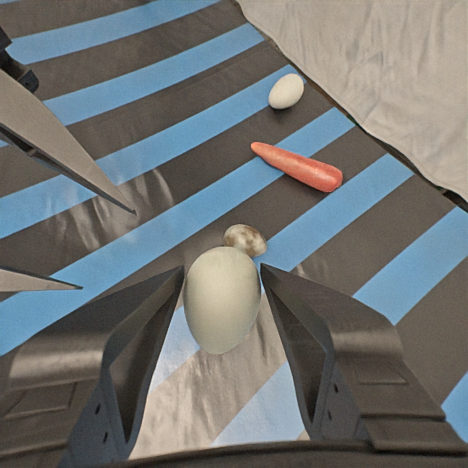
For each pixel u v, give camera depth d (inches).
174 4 20.53
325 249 14.01
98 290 12.15
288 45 19.16
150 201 14.17
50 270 12.34
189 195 14.55
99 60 17.69
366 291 13.30
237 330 4.87
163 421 10.55
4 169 14.10
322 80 18.55
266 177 15.55
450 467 2.10
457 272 14.18
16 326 11.42
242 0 20.74
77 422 2.22
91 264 12.58
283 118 17.51
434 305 13.37
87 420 2.38
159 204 14.15
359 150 16.95
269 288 5.03
